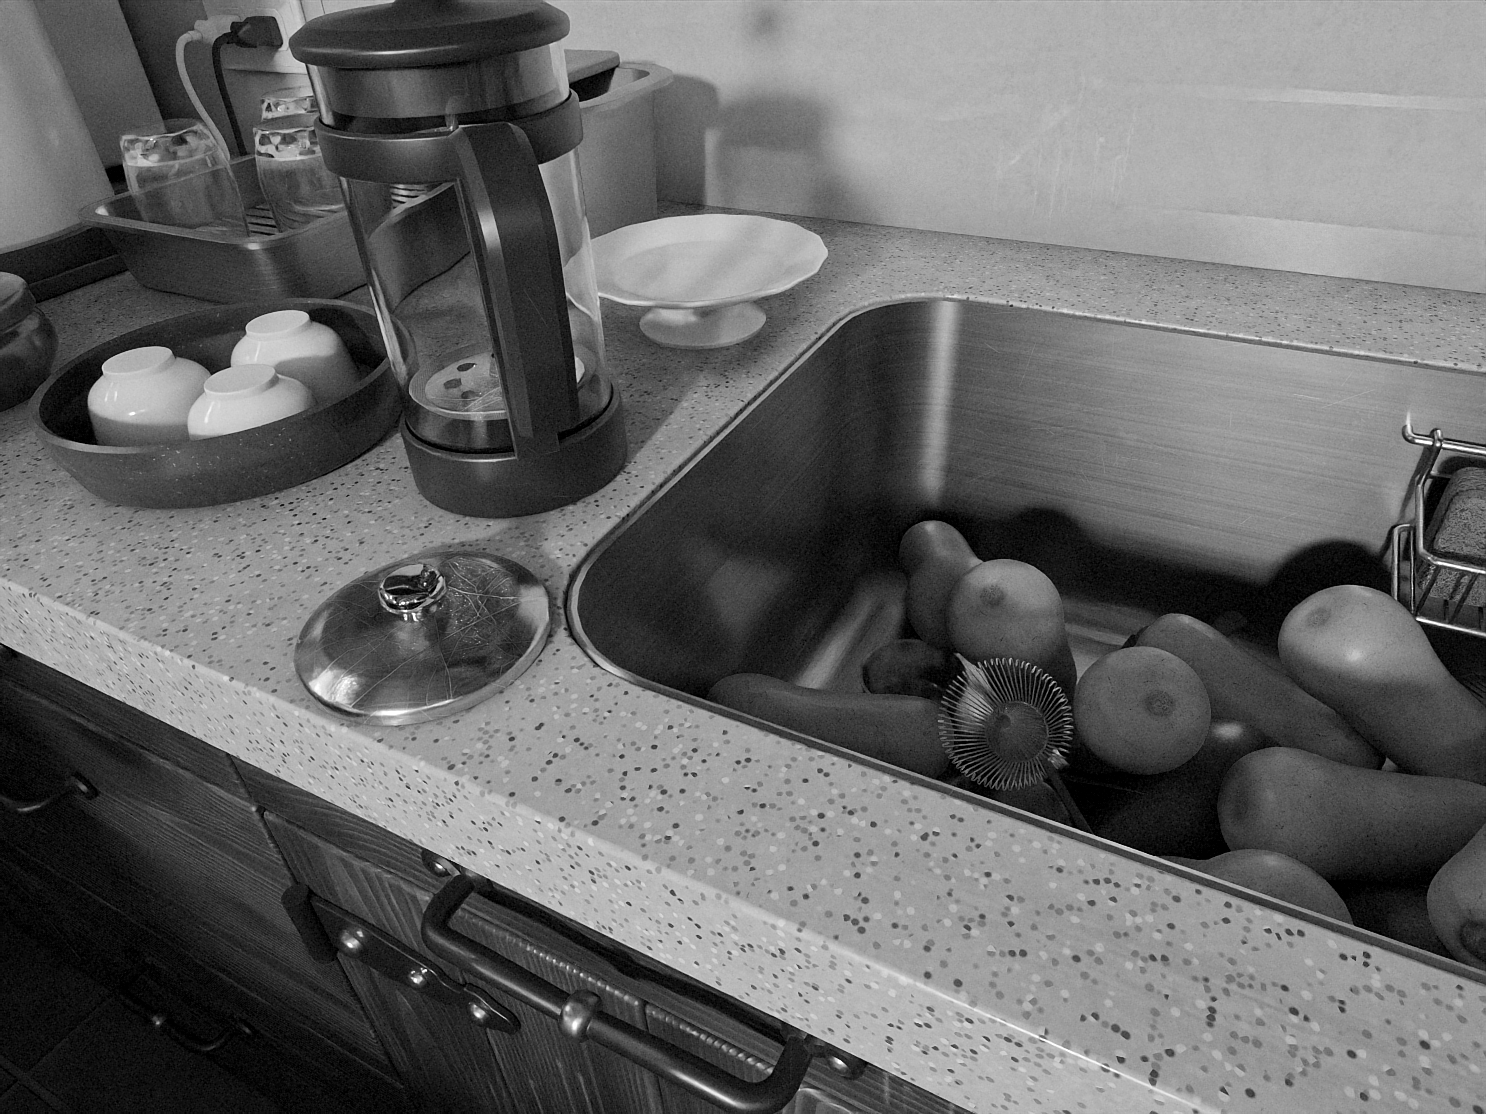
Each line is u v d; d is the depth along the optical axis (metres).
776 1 0.640
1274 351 0.512
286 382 0.441
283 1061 0.751
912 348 0.601
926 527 0.636
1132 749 0.424
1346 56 0.517
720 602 0.504
